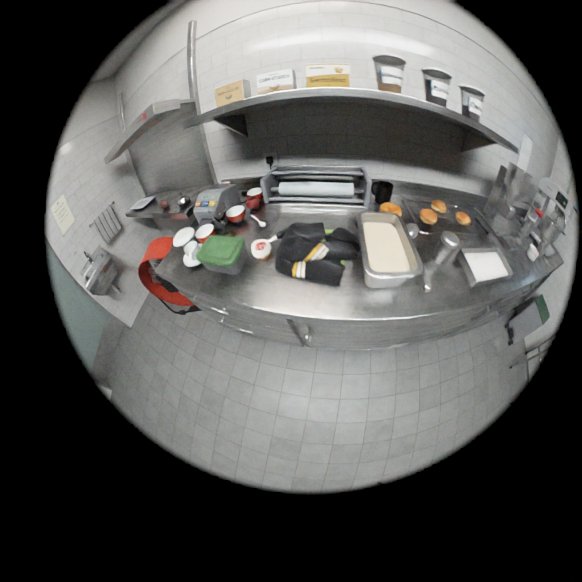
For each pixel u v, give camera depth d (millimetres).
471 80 293
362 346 712
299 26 332
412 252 378
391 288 405
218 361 825
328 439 380
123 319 705
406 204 741
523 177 273
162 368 604
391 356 842
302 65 487
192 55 360
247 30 329
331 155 775
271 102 408
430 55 307
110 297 618
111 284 639
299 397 667
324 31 348
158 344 776
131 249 1021
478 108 257
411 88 469
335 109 620
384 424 413
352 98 386
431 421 292
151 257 712
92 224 479
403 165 736
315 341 681
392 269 382
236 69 492
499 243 452
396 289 400
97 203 544
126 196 926
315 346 797
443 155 638
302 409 591
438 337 729
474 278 330
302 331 561
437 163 677
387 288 407
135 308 932
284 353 940
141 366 502
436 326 536
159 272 453
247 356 898
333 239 564
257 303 394
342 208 697
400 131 627
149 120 383
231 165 867
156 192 1043
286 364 871
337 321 365
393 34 291
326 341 656
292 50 432
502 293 271
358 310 368
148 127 475
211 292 412
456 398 354
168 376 569
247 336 1031
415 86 456
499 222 558
